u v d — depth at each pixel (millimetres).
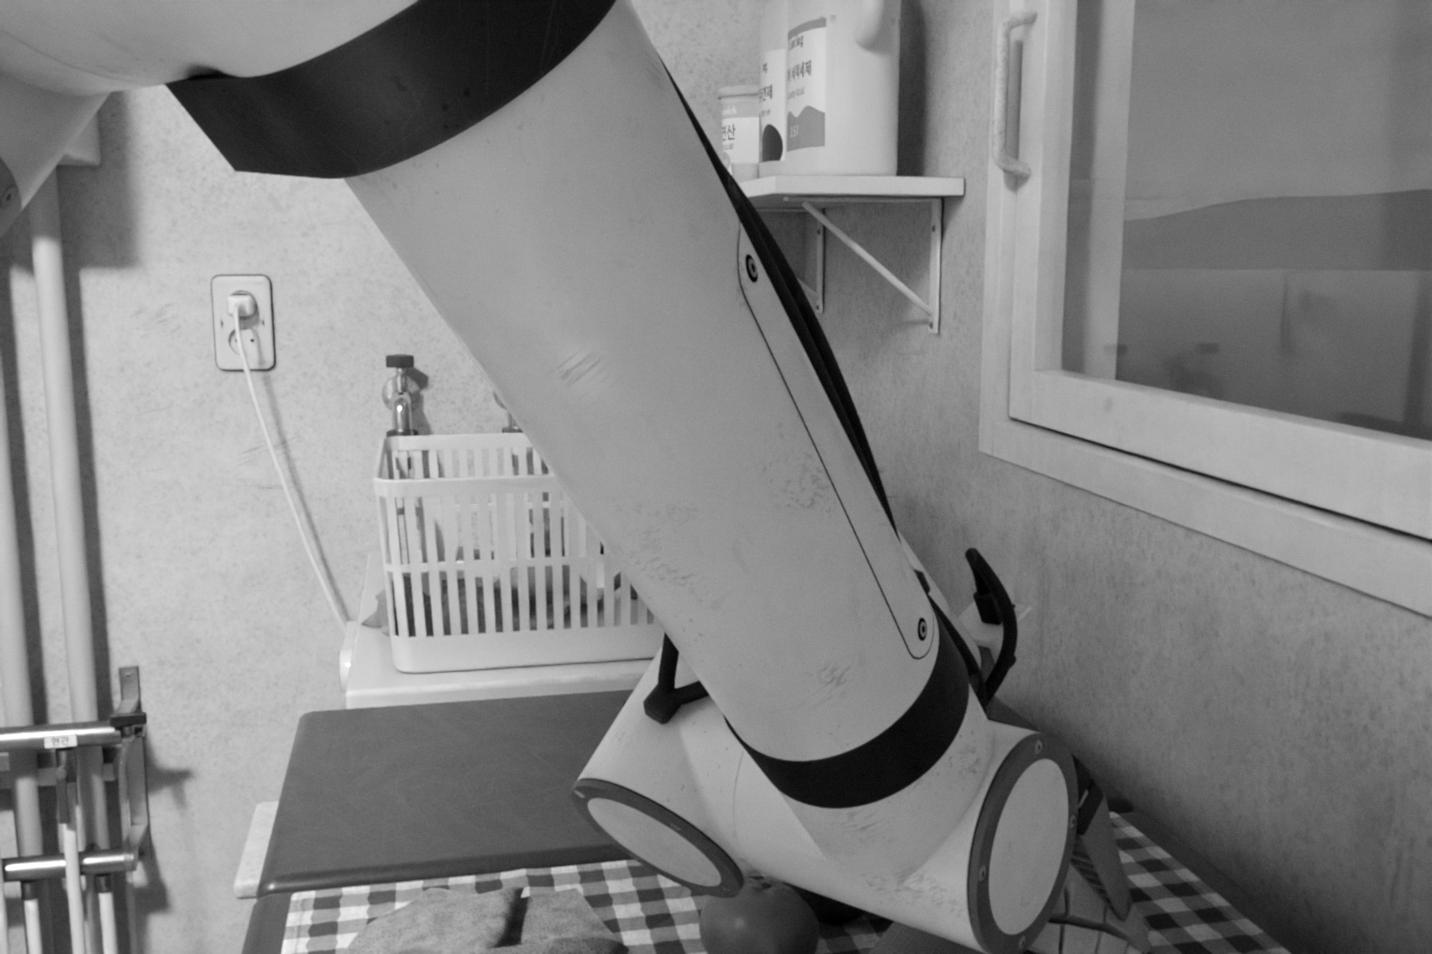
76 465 1732
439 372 1871
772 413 344
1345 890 838
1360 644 816
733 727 438
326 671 1906
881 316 1640
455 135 272
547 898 798
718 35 1875
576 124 282
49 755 1832
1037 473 1238
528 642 1309
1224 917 786
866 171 1380
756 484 348
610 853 878
